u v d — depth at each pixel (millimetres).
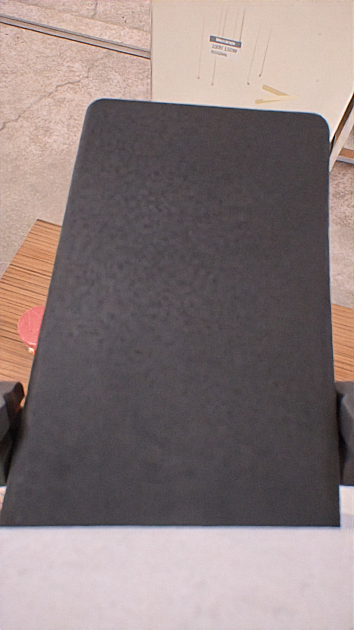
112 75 1788
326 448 83
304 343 92
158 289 98
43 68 1793
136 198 106
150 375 92
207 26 1078
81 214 106
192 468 85
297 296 96
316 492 80
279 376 89
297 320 94
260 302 96
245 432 86
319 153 110
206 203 105
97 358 94
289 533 51
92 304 98
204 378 91
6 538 51
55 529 53
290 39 1043
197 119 114
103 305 98
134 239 103
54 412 91
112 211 105
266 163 109
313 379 89
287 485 81
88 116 116
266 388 89
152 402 90
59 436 89
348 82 1086
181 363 92
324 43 1027
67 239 104
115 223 104
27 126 1629
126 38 1911
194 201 105
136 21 1974
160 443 87
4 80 1749
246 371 90
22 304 491
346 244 1416
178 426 88
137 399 91
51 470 87
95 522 84
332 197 1511
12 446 94
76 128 1633
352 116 1335
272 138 111
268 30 1041
